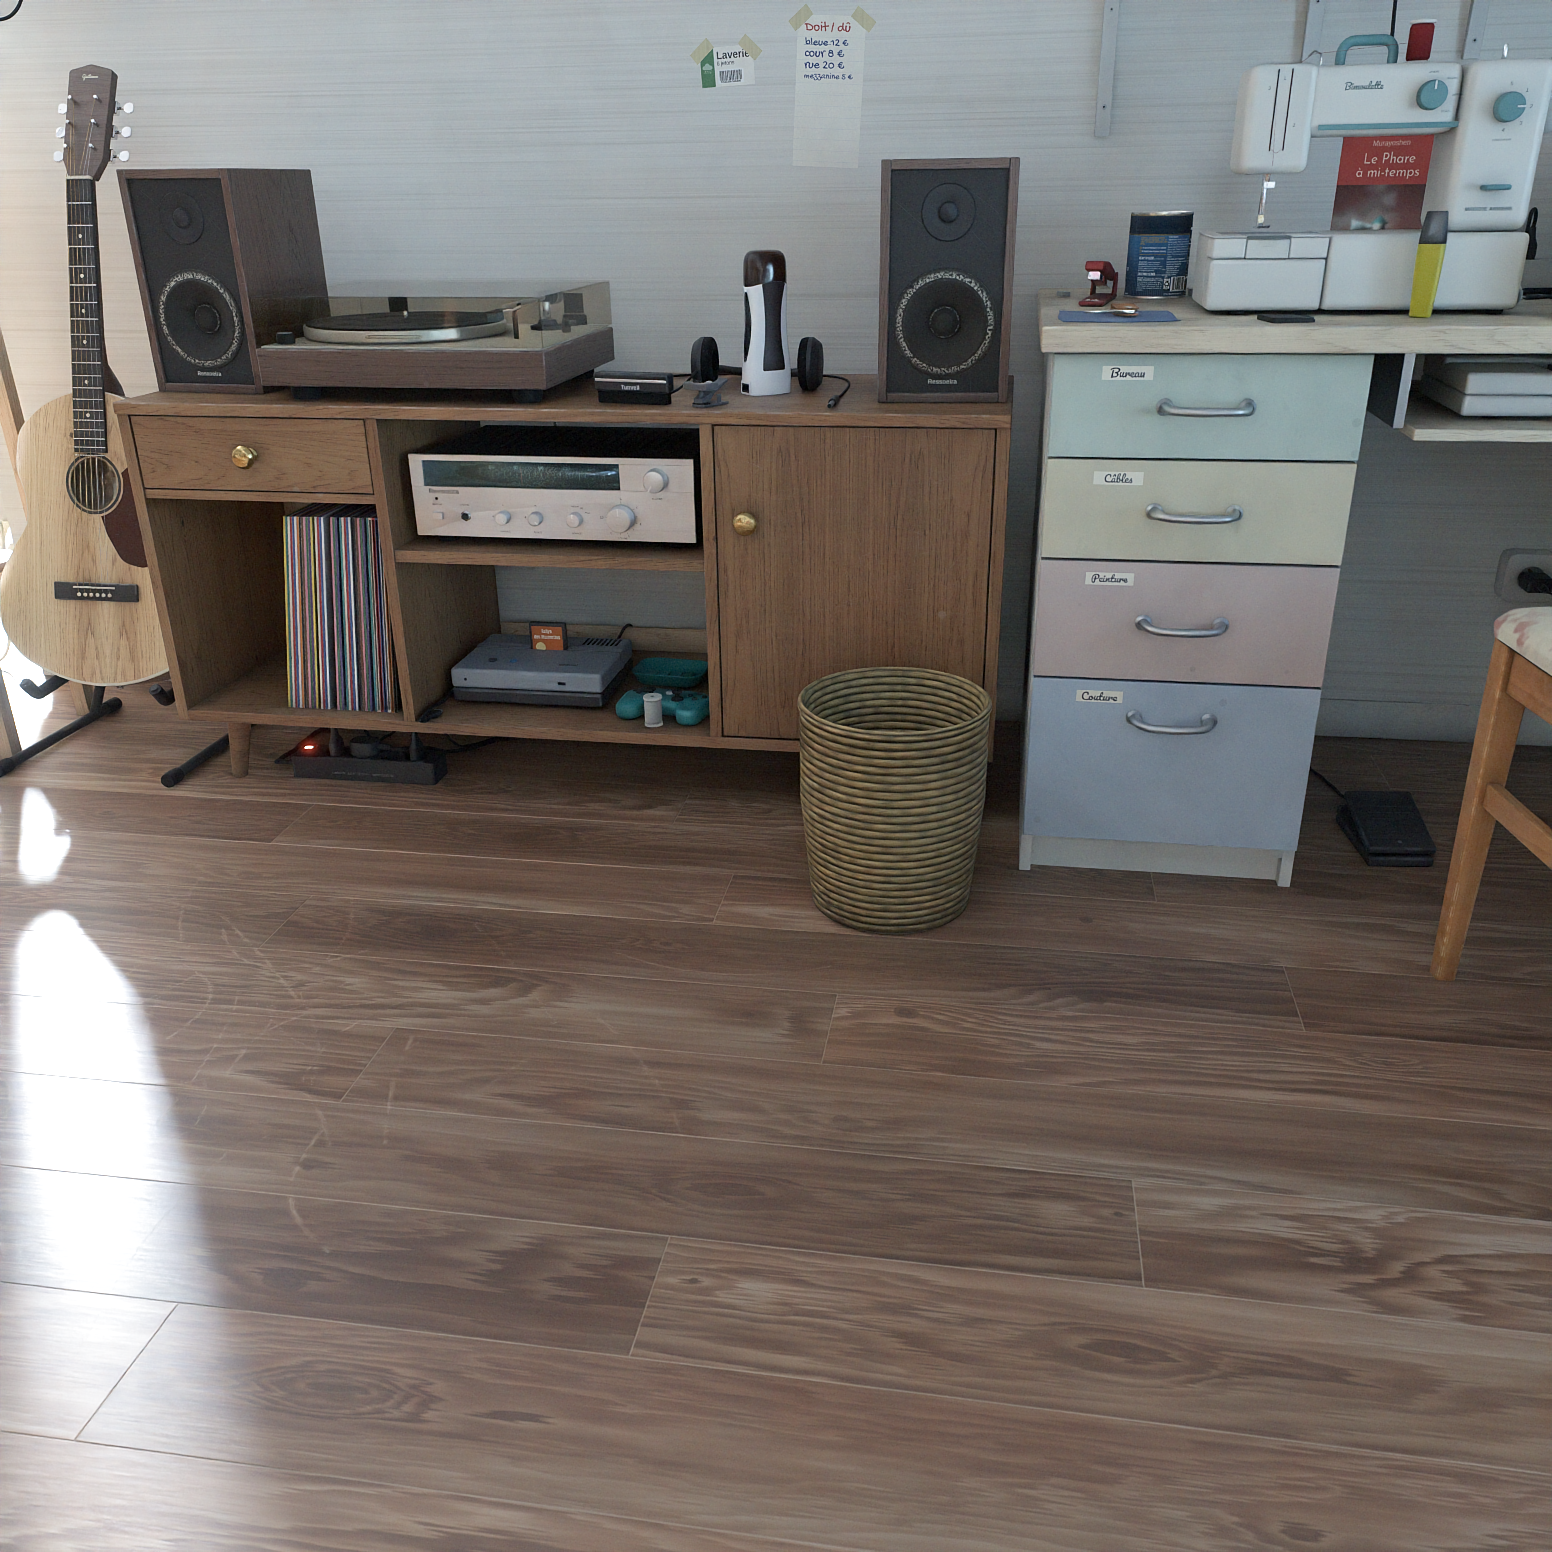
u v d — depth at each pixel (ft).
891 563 6.252
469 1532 3.279
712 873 6.377
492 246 7.549
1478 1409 3.573
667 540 6.531
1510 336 5.029
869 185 7.113
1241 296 5.509
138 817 7.027
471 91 7.250
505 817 6.972
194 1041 5.175
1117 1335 3.807
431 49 7.200
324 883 6.335
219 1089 4.897
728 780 7.370
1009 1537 3.249
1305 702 5.781
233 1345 3.816
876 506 6.160
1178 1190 4.347
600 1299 3.952
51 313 8.122
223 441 6.551
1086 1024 5.203
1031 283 7.172
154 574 6.889
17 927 5.995
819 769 5.640
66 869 6.500
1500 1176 4.395
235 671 7.605
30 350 8.236
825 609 6.391
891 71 6.888
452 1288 3.999
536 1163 4.503
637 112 7.156
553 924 5.956
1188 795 6.030
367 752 7.377
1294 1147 4.534
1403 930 5.824
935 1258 4.085
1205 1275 4.011
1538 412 5.368
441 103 7.298
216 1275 4.062
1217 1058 4.994
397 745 7.890
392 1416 3.588
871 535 6.216
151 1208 4.332
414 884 6.314
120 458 7.351
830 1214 4.263
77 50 7.500
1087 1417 3.558
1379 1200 4.297
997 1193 4.343
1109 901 6.086
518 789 7.293
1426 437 5.271
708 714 6.986
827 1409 3.590
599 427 7.301
